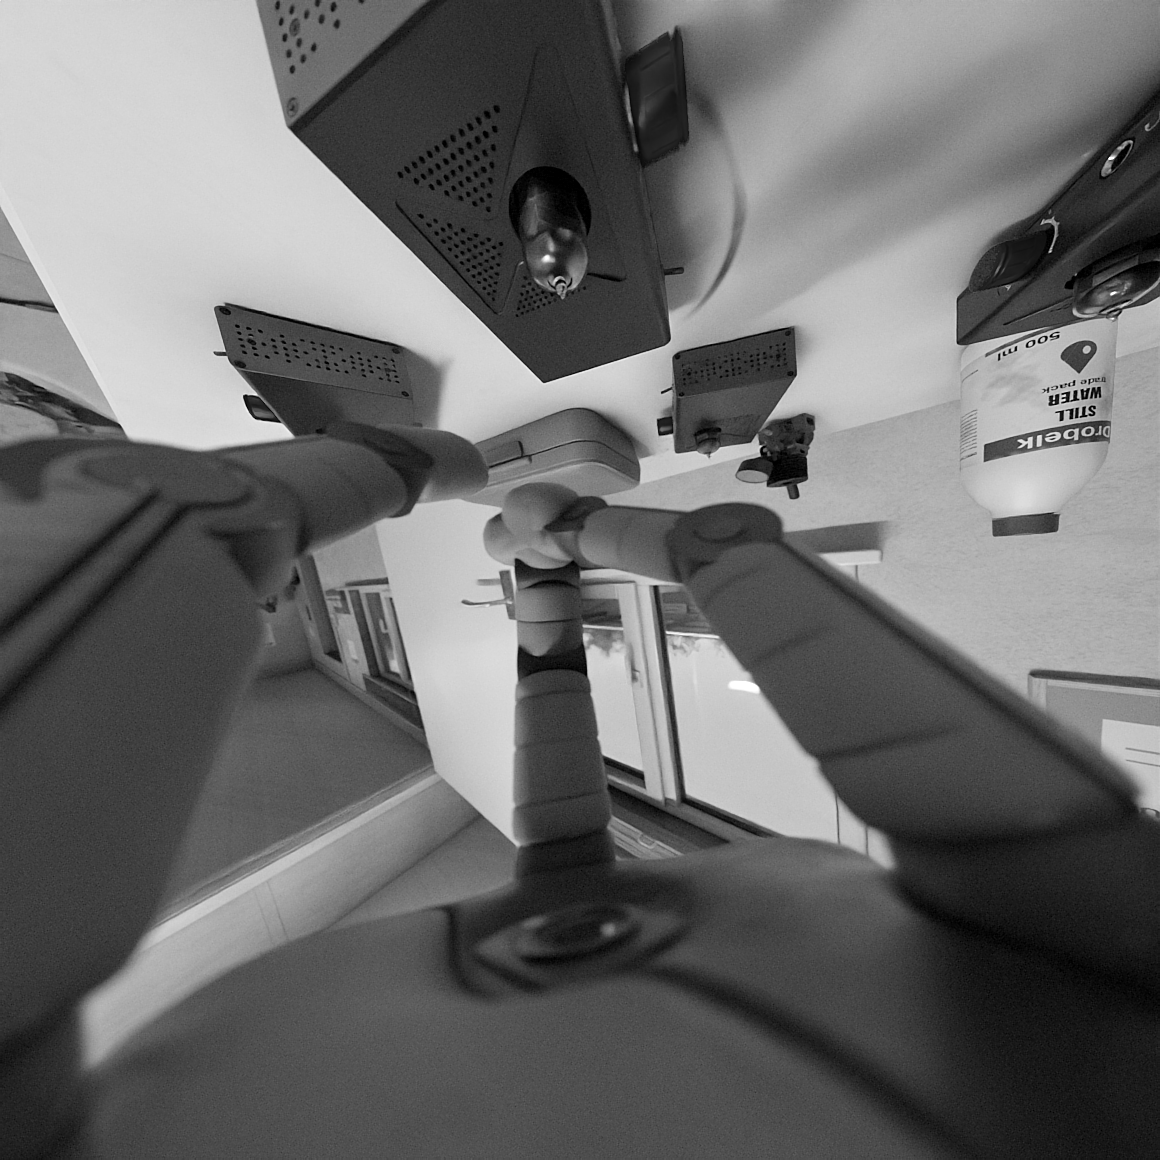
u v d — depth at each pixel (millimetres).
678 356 220
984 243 158
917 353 248
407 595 1134
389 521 1100
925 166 123
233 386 220
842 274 170
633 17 84
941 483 467
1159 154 105
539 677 77
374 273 148
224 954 900
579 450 285
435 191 92
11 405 739
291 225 126
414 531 975
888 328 216
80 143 99
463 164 87
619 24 85
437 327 183
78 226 120
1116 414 371
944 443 457
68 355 727
